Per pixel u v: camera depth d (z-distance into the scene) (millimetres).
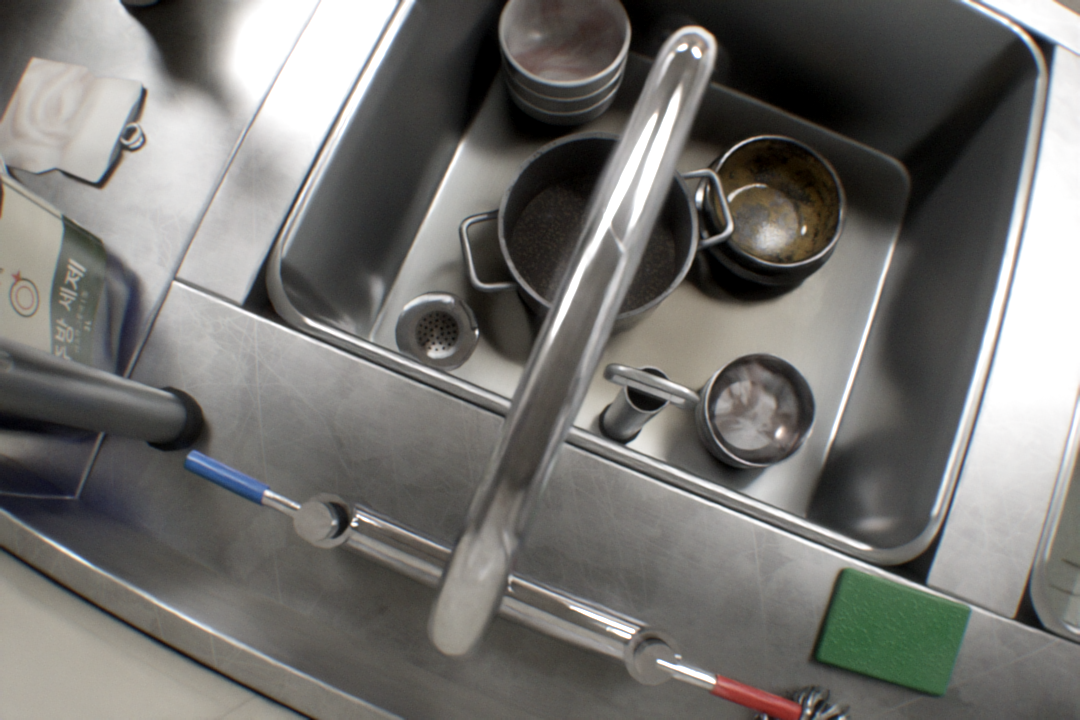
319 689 390
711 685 423
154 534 520
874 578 505
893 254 832
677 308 827
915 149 812
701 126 859
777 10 703
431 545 470
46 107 571
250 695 389
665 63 282
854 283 831
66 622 359
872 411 723
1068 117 568
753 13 723
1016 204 557
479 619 263
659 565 516
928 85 705
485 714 457
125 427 439
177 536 520
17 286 405
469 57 768
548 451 261
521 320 826
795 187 832
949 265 656
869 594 503
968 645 505
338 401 534
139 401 446
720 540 519
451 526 521
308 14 582
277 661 394
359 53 575
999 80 635
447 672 506
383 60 576
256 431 531
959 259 637
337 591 515
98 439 531
